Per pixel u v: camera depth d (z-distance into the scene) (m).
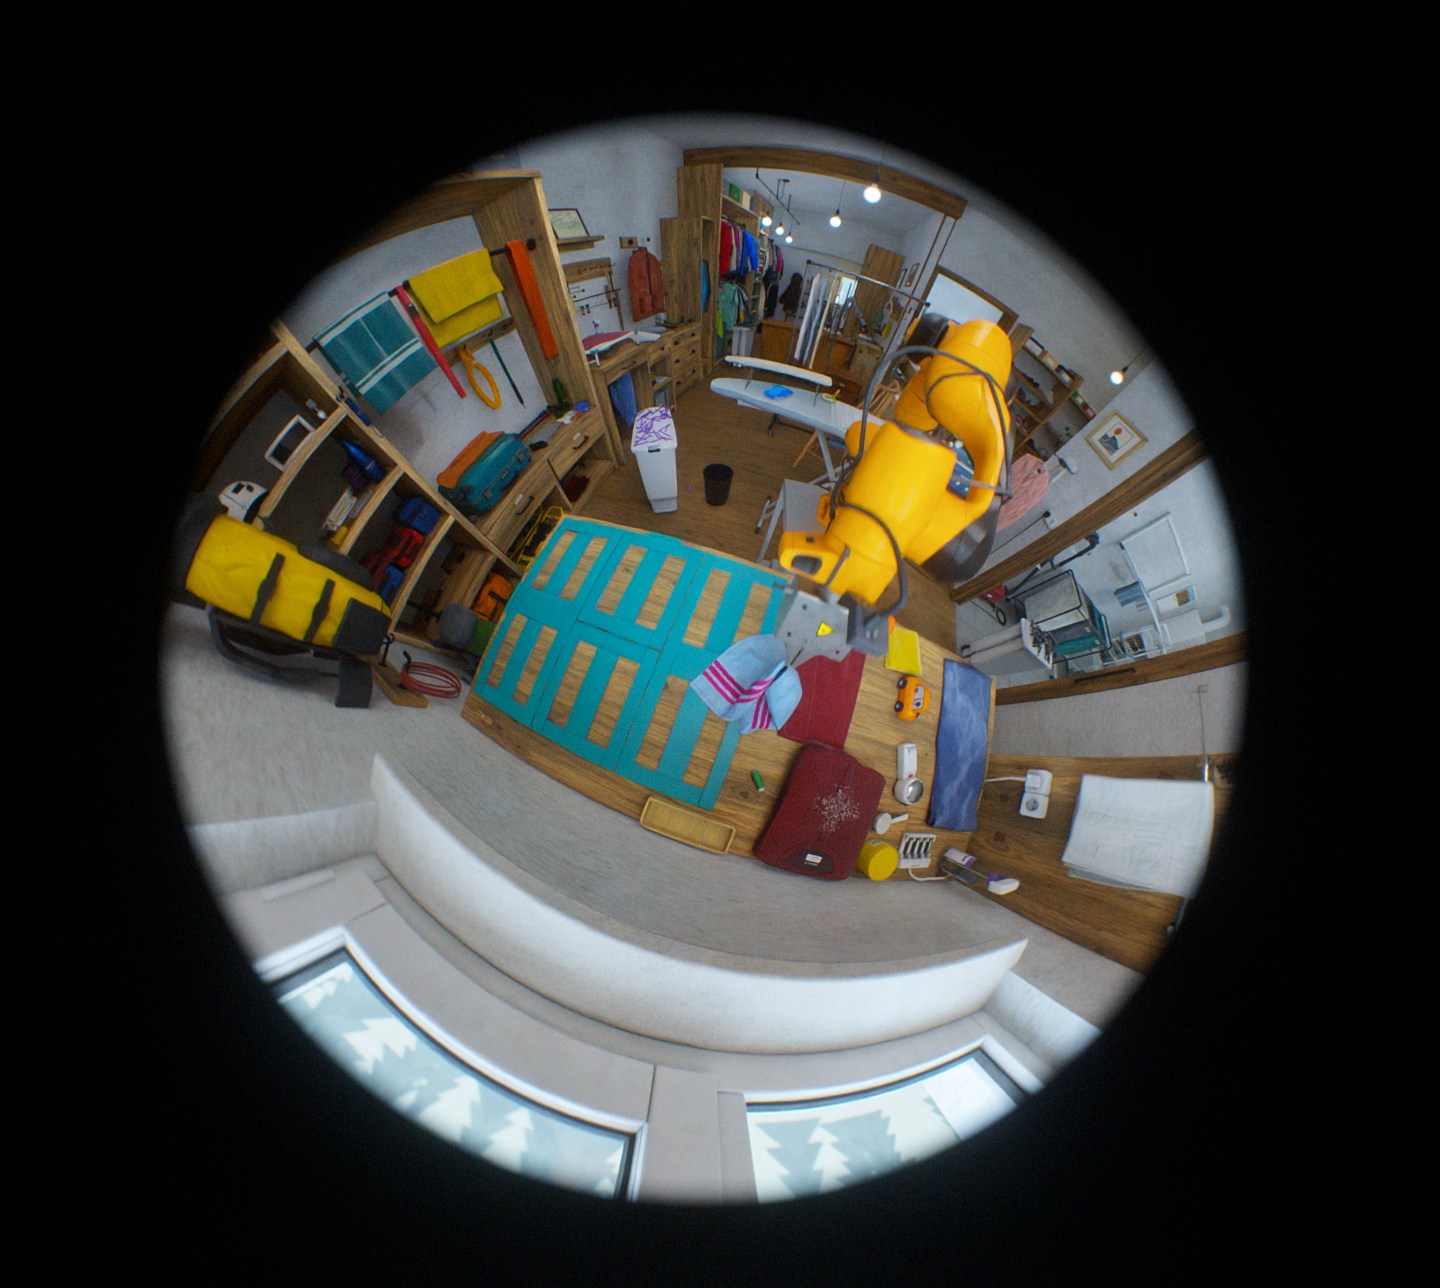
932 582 1.658
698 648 0.581
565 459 1.299
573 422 1.205
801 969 0.143
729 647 0.582
